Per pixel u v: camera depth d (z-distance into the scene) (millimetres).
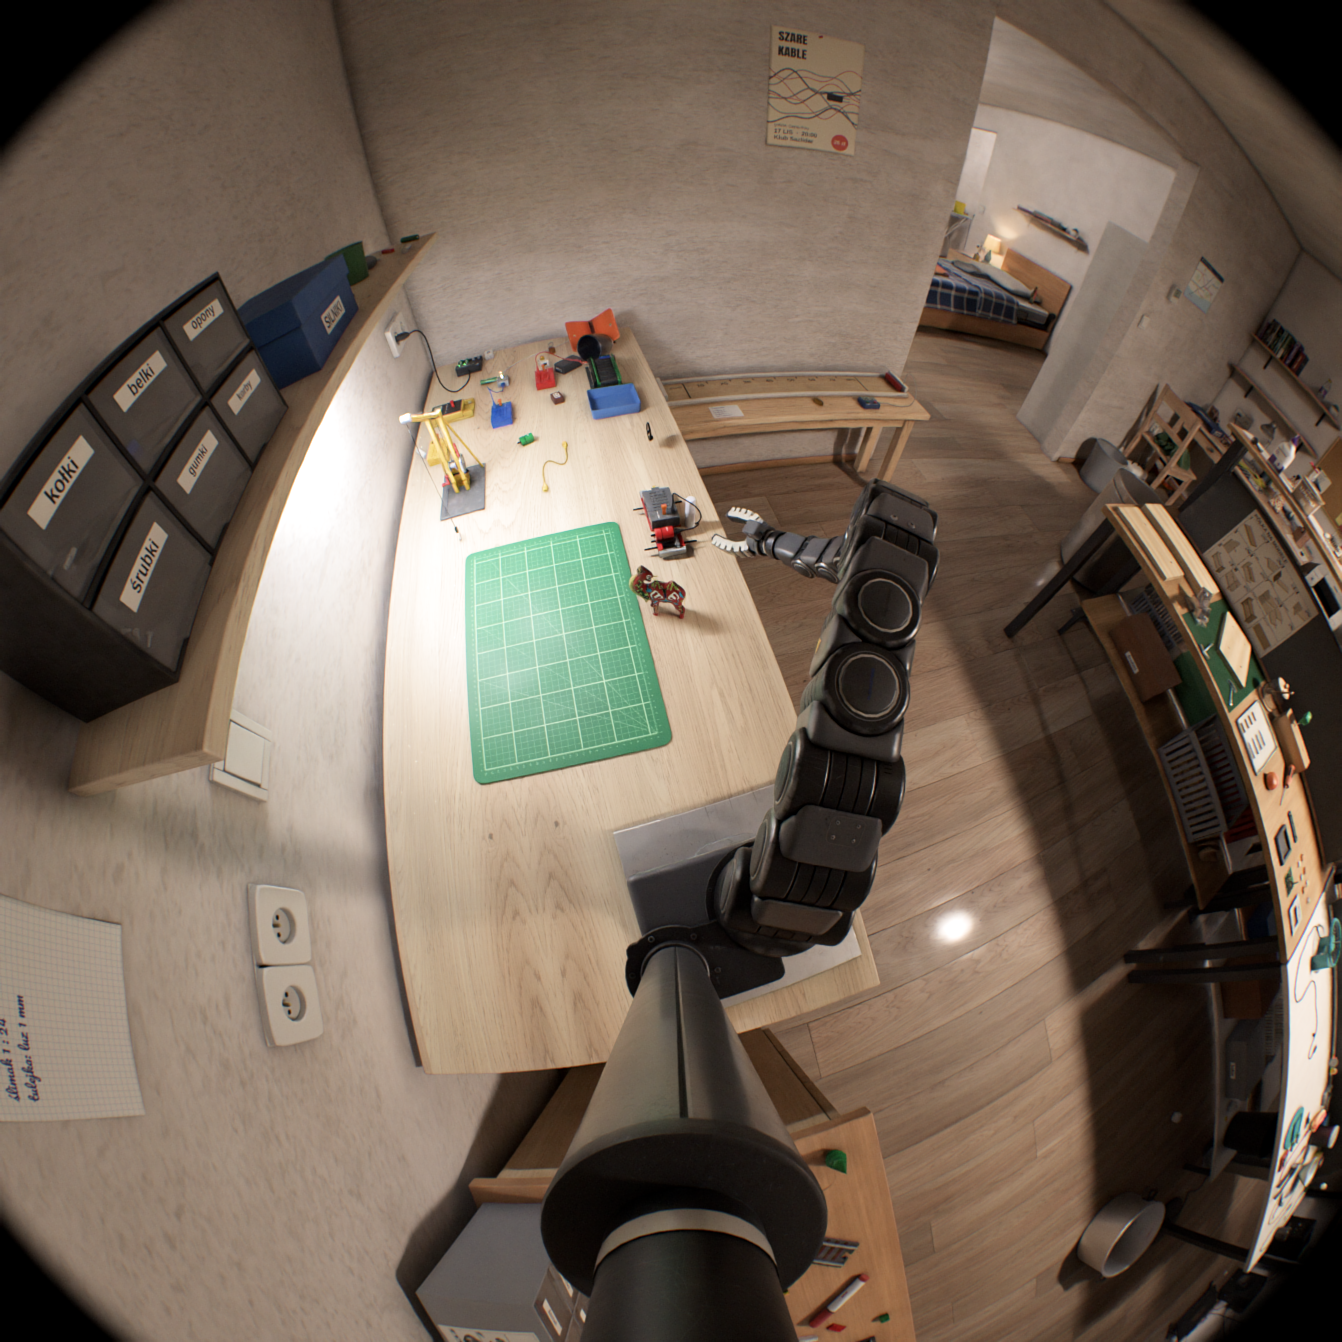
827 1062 1054
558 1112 722
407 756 676
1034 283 2774
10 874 81
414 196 724
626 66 517
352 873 531
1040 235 2369
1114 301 1299
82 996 104
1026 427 2388
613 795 655
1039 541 1908
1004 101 1376
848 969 545
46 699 134
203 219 199
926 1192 800
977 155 2977
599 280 1142
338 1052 357
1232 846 995
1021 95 1066
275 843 397
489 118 583
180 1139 114
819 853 262
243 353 230
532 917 580
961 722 1501
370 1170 286
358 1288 139
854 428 1909
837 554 555
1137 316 1199
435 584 818
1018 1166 781
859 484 2010
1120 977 1042
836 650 284
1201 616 810
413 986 527
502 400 1090
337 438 657
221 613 206
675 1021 133
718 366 1530
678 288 1219
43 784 129
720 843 569
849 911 277
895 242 1089
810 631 1657
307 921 393
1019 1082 941
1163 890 1158
